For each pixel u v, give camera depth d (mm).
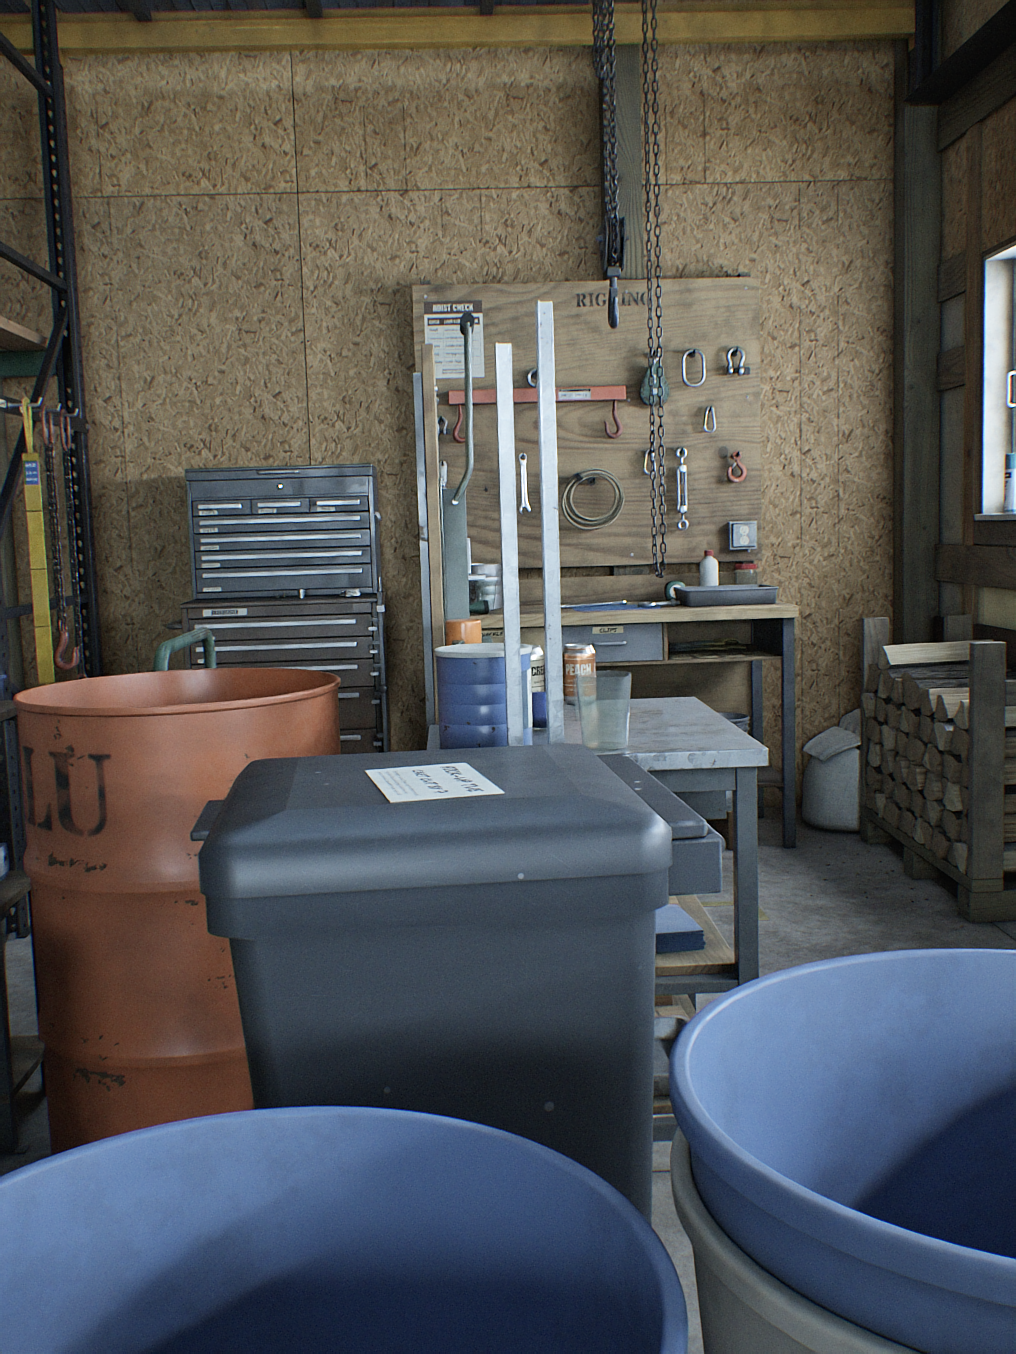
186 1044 2185
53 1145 2344
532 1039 1422
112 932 2170
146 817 2139
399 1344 1082
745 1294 837
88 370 4989
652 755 2089
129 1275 1051
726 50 4952
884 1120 1214
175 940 2165
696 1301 1967
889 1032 1212
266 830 1375
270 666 4561
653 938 1436
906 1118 1218
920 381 4996
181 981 2174
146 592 5091
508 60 4924
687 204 5010
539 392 1970
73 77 4867
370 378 5035
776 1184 804
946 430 4965
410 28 4620
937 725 3910
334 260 4980
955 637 4626
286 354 5012
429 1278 1070
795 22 4671
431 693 2449
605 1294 936
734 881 2156
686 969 2184
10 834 3841
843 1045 1200
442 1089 1420
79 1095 2243
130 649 5114
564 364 4906
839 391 5113
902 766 4232
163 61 4874
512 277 5014
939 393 5005
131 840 2145
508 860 1370
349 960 1384
